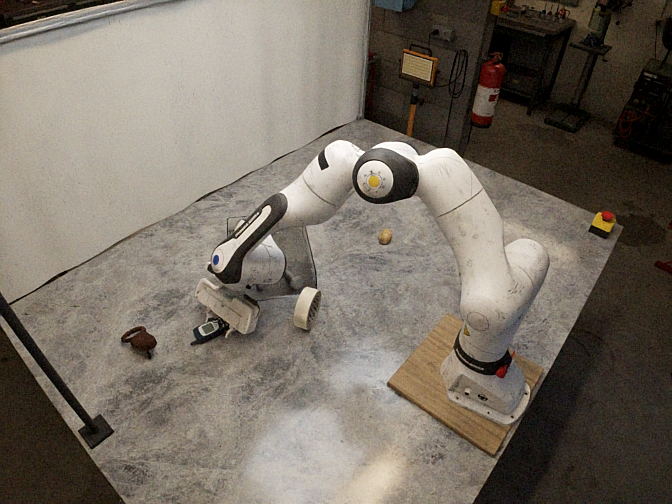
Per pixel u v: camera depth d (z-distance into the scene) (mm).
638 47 4006
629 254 2908
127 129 1277
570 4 4203
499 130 4196
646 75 3621
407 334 1206
